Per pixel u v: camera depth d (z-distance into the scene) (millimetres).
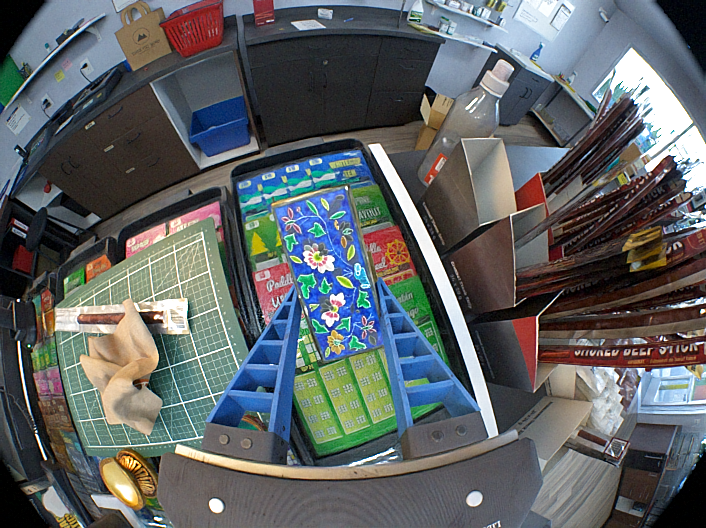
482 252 255
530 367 201
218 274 257
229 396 79
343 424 260
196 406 202
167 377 207
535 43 1126
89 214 1096
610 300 109
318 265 122
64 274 248
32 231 474
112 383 133
